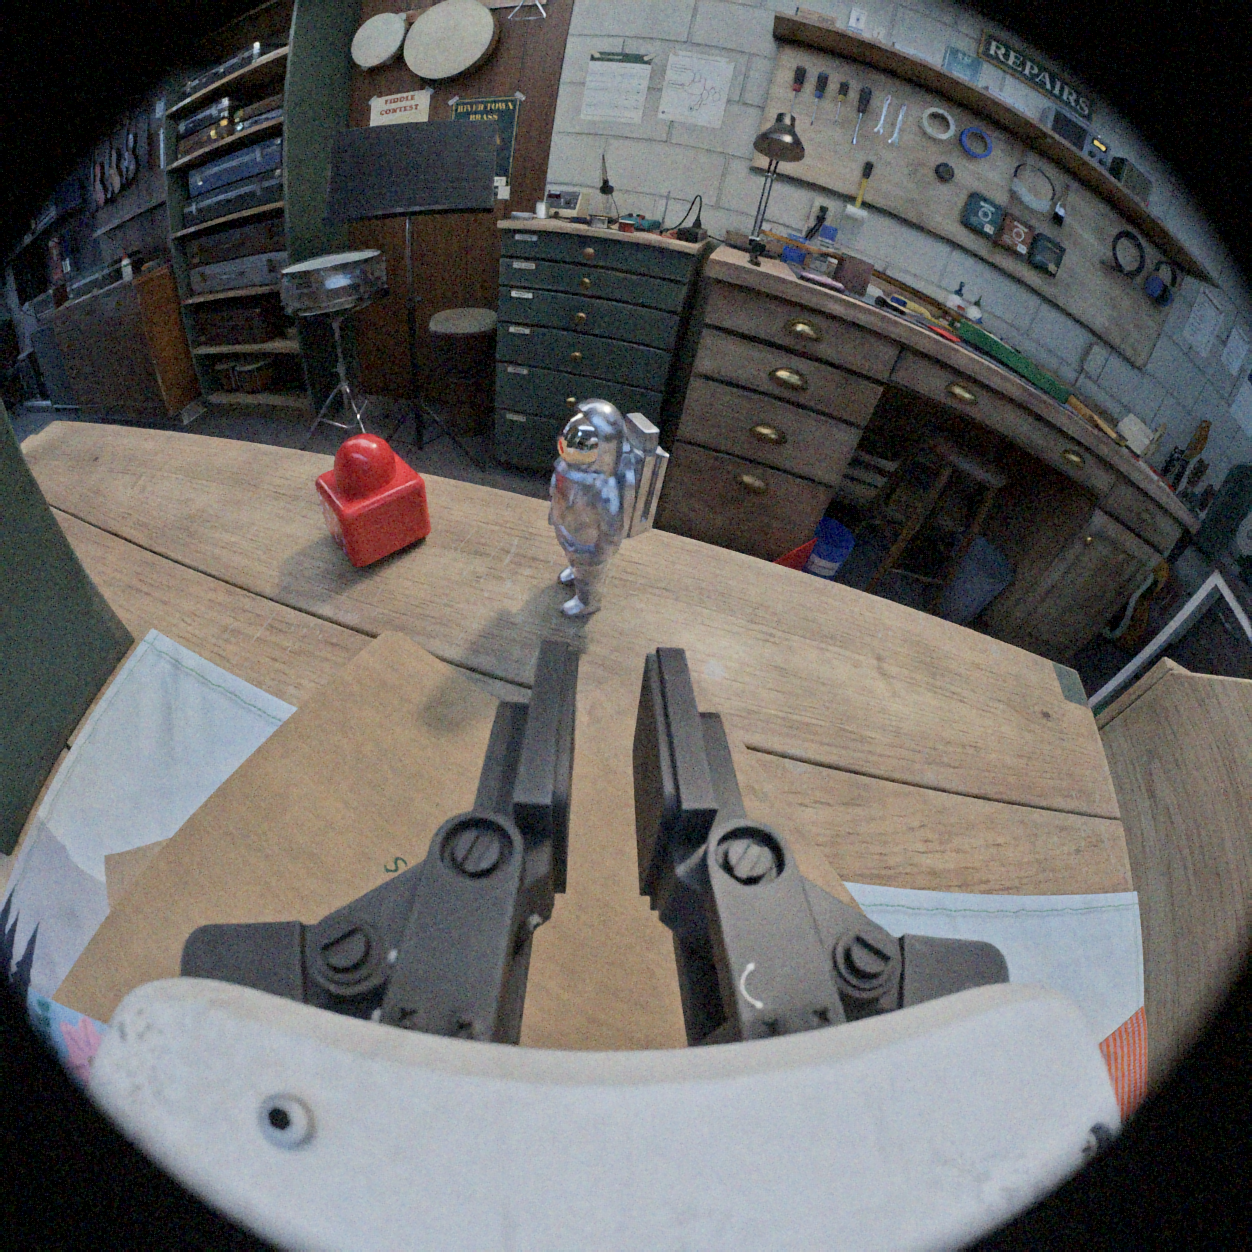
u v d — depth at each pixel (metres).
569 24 0.766
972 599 1.420
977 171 0.825
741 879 0.056
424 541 0.246
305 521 0.244
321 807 0.147
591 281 1.138
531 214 1.037
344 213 0.925
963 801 0.188
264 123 0.791
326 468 0.279
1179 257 0.568
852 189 1.042
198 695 0.164
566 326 1.252
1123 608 1.439
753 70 0.825
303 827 0.141
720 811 0.070
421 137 0.872
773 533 1.402
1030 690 0.244
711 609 0.244
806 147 0.979
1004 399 0.901
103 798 0.121
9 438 0.073
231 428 1.783
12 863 0.080
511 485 1.685
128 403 1.629
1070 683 0.255
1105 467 0.888
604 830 0.162
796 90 0.815
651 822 0.073
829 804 0.182
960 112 0.689
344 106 0.967
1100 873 0.161
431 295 1.649
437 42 0.771
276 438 1.746
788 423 1.144
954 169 0.856
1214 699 0.166
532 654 0.211
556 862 0.070
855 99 0.796
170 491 0.247
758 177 1.121
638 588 0.246
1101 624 1.238
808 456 1.195
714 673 0.219
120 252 1.361
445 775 0.166
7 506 0.081
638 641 0.224
